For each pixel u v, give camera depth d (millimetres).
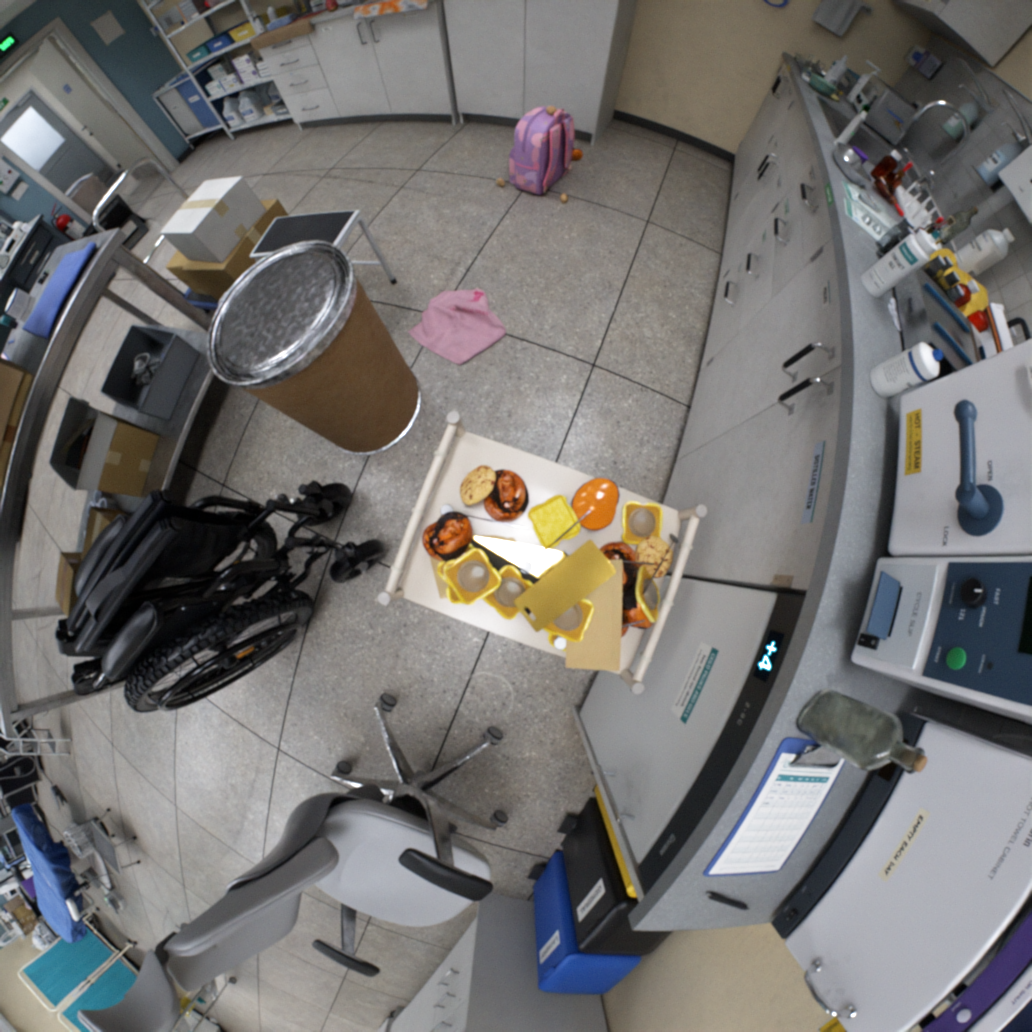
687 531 678
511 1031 462
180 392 1040
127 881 1058
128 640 422
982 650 148
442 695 1213
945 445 240
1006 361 142
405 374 1092
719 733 459
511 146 1389
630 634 735
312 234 860
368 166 1386
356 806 667
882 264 317
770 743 332
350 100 1201
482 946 832
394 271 1323
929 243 218
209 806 1159
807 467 478
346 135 1422
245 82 936
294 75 927
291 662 1218
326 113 1294
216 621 658
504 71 991
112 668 423
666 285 1317
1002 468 158
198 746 1184
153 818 1136
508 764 1195
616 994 612
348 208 1359
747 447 706
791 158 617
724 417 874
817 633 340
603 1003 611
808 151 509
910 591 257
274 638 1144
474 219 1342
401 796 808
